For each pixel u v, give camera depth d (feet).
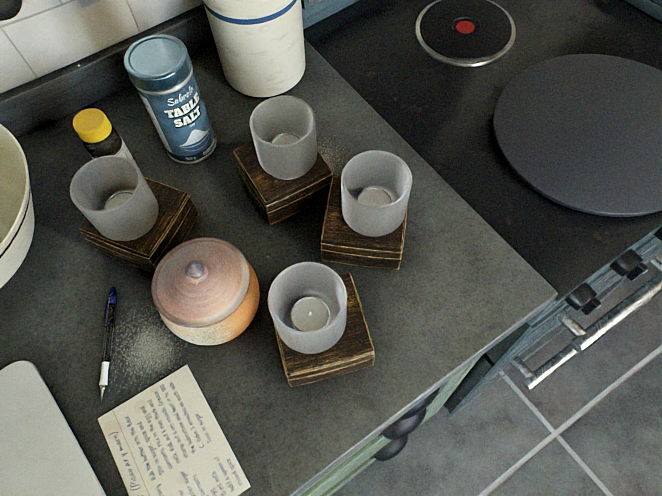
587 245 2.184
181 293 1.708
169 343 1.966
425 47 2.731
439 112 2.545
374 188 1.943
